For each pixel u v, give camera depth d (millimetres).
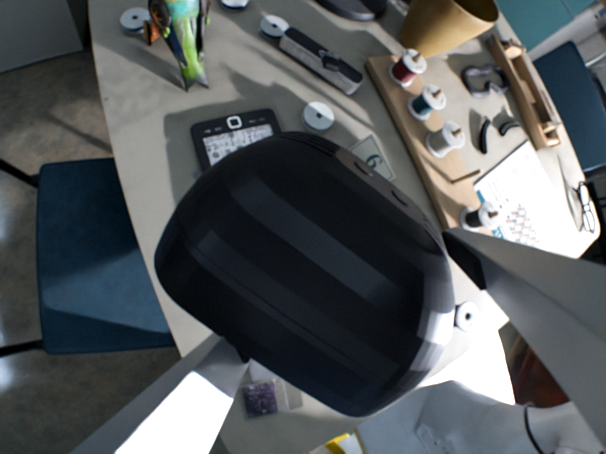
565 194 641
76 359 893
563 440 330
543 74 818
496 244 68
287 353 79
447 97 556
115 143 367
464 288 493
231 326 80
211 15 436
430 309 80
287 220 76
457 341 473
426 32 471
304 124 449
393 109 489
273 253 74
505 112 611
